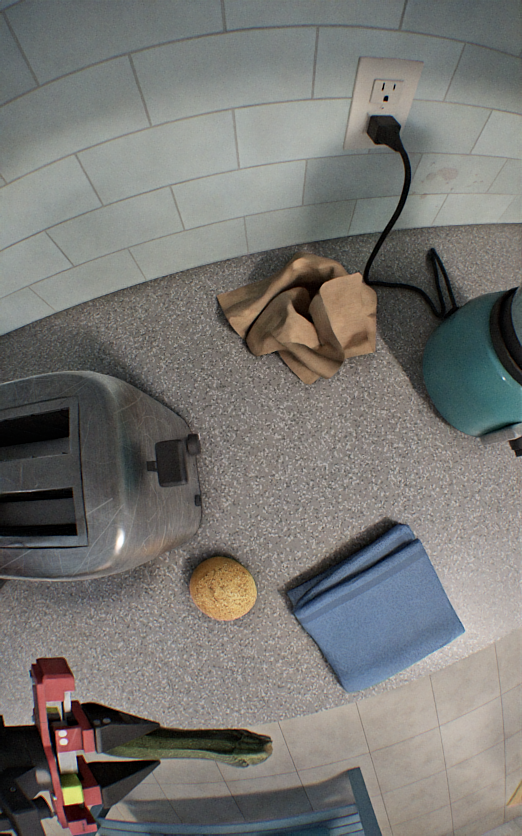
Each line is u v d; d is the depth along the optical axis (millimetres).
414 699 1046
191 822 849
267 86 224
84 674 323
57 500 266
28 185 239
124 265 406
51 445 278
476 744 956
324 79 224
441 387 369
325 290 372
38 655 325
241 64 198
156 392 414
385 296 448
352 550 370
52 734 146
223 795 913
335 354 367
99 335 434
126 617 347
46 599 347
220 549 370
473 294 452
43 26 111
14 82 142
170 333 433
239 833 698
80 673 323
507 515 376
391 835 807
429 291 451
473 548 368
